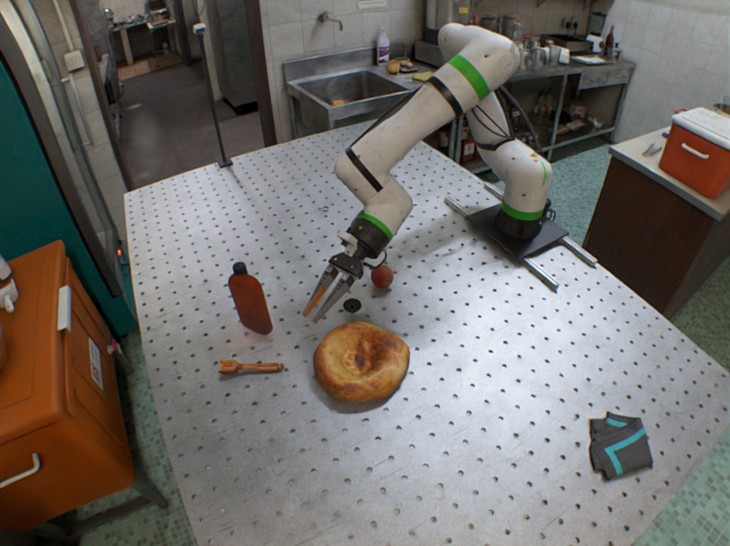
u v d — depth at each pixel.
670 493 0.667
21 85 1.098
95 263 1.654
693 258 1.354
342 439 0.828
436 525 0.683
